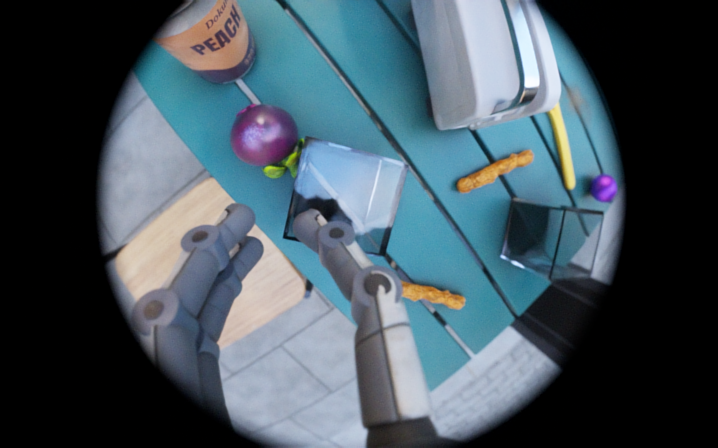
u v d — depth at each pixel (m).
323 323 1.028
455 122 0.198
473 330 0.298
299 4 0.214
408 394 0.060
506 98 0.155
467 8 0.144
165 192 0.852
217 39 0.144
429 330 0.285
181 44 0.128
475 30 0.147
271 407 1.044
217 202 0.471
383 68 0.236
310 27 0.219
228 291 0.100
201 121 0.214
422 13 0.205
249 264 0.116
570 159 0.282
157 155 0.829
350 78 0.233
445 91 0.202
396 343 0.072
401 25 0.235
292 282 0.518
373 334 0.075
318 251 0.116
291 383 1.043
